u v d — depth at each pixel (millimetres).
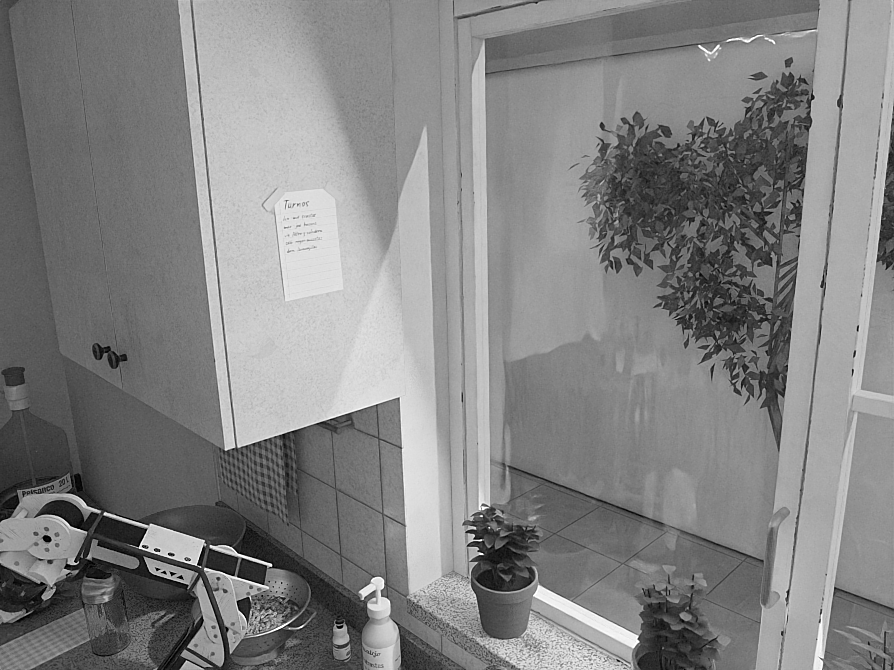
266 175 939
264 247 955
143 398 1167
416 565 1287
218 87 874
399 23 1067
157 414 2084
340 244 1040
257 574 923
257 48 901
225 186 902
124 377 1219
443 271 1216
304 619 1459
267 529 1670
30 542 832
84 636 1408
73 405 2779
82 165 1176
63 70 1162
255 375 977
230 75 882
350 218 1045
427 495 1278
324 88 979
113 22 972
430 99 1134
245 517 1750
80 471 2882
